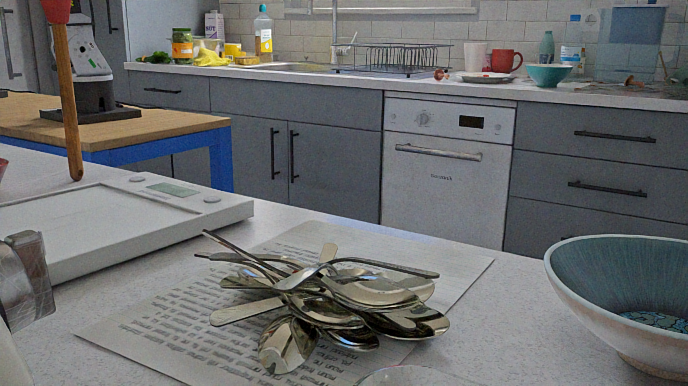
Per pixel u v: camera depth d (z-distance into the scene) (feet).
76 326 1.086
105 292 1.225
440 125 6.011
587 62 6.890
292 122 7.035
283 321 1.022
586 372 0.963
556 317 1.146
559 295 0.958
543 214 5.629
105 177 2.133
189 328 1.080
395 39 8.163
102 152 3.059
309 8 7.695
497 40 7.401
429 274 1.015
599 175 5.268
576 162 5.350
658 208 5.067
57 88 9.509
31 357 0.984
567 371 0.965
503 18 7.297
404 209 6.495
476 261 1.408
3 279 0.638
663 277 1.130
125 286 1.254
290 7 9.020
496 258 1.435
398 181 6.453
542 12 7.032
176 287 1.246
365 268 1.358
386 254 1.443
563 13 6.908
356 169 6.689
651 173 5.033
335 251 1.329
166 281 1.281
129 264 1.368
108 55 8.614
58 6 1.903
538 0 7.025
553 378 0.946
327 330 0.984
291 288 0.900
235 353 1.000
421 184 6.306
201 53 7.786
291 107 6.991
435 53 7.891
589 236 1.161
